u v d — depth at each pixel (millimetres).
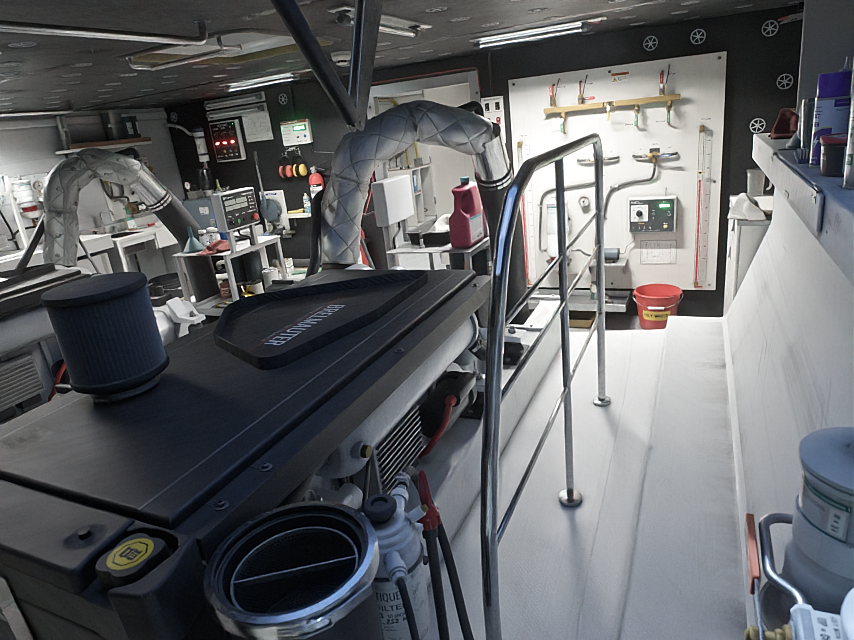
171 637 591
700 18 3148
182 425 891
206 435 851
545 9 2334
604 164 3604
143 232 4372
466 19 2374
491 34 2888
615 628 1210
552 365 2584
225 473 749
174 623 594
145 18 1642
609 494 1644
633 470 1729
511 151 3858
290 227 4843
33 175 3982
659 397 1981
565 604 1299
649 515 1429
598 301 2027
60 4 1381
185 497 704
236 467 765
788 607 648
